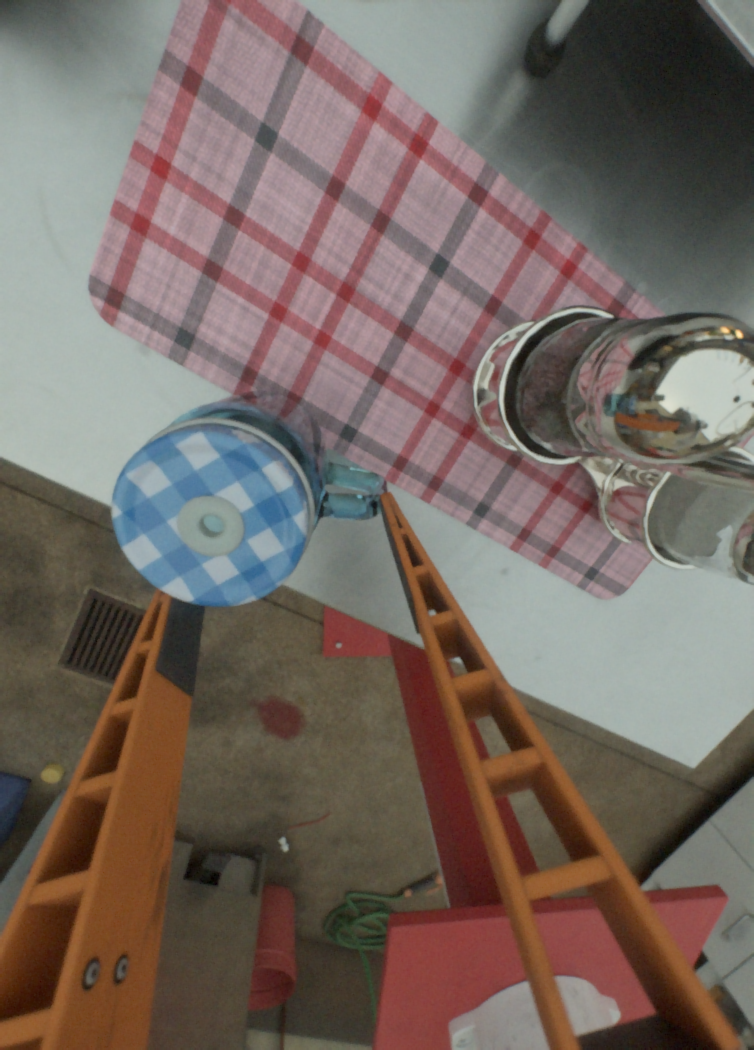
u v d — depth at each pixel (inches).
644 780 64.93
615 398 3.82
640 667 9.73
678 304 7.05
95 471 6.98
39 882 2.80
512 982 15.31
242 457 3.68
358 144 5.81
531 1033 14.34
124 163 5.67
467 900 18.70
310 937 69.49
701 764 65.06
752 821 60.73
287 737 54.52
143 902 3.04
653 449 3.78
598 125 6.08
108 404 6.65
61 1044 2.23
